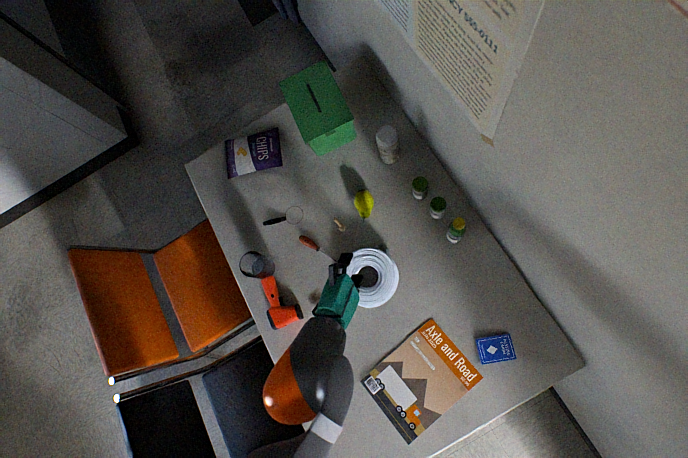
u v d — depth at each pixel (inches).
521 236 36.87
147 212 86.78
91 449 74.65
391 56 42.83
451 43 27.92
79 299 83.92
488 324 41.29
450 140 40.42
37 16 88.27
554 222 28.91
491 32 22.59
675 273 19.75
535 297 41.19
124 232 86.45
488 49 23.89
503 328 40.92
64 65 79.59
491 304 41.77
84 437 75.53
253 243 48.58
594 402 44.99
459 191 45.75
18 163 80.07
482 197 41.14
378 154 48.81
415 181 43.12
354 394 41.77
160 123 92.84
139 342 50.55
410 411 40.20
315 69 47.54
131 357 48.30
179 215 85.09
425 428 39.53
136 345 49.91
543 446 61.87
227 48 95.37
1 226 92.17
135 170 90.45
